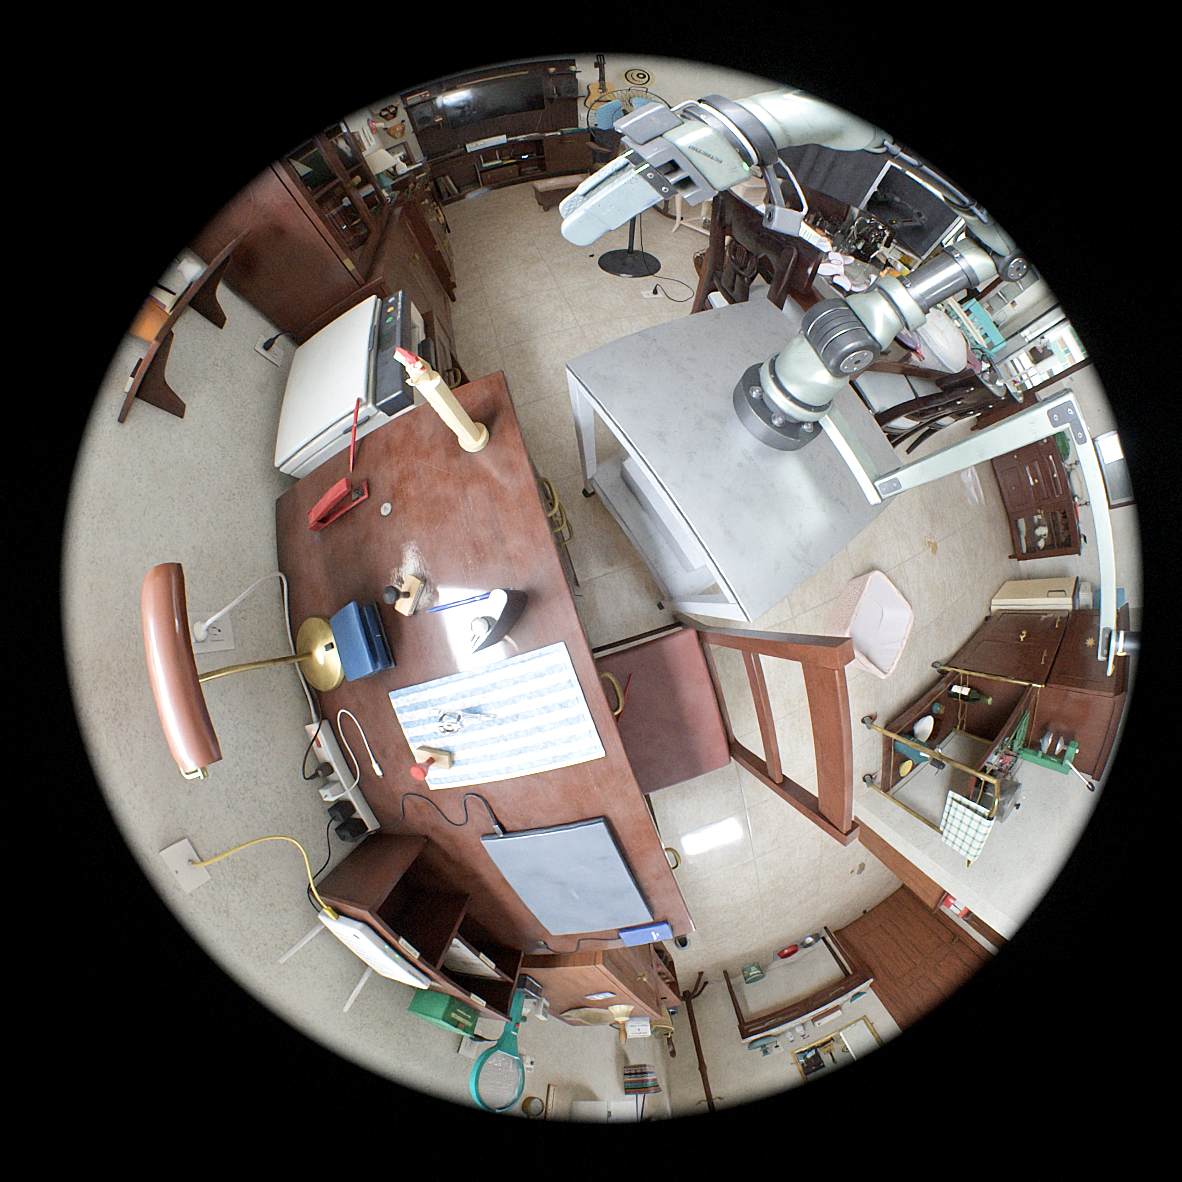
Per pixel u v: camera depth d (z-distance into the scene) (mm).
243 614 340
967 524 1206
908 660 1179
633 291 1256
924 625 1185
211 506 274
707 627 735
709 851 1149
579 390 514
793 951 1062
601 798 425
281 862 197
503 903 414
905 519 1206
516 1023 210
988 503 1214
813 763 1164
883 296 159
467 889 415
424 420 448
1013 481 947
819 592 1194
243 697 292
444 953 245
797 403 362
